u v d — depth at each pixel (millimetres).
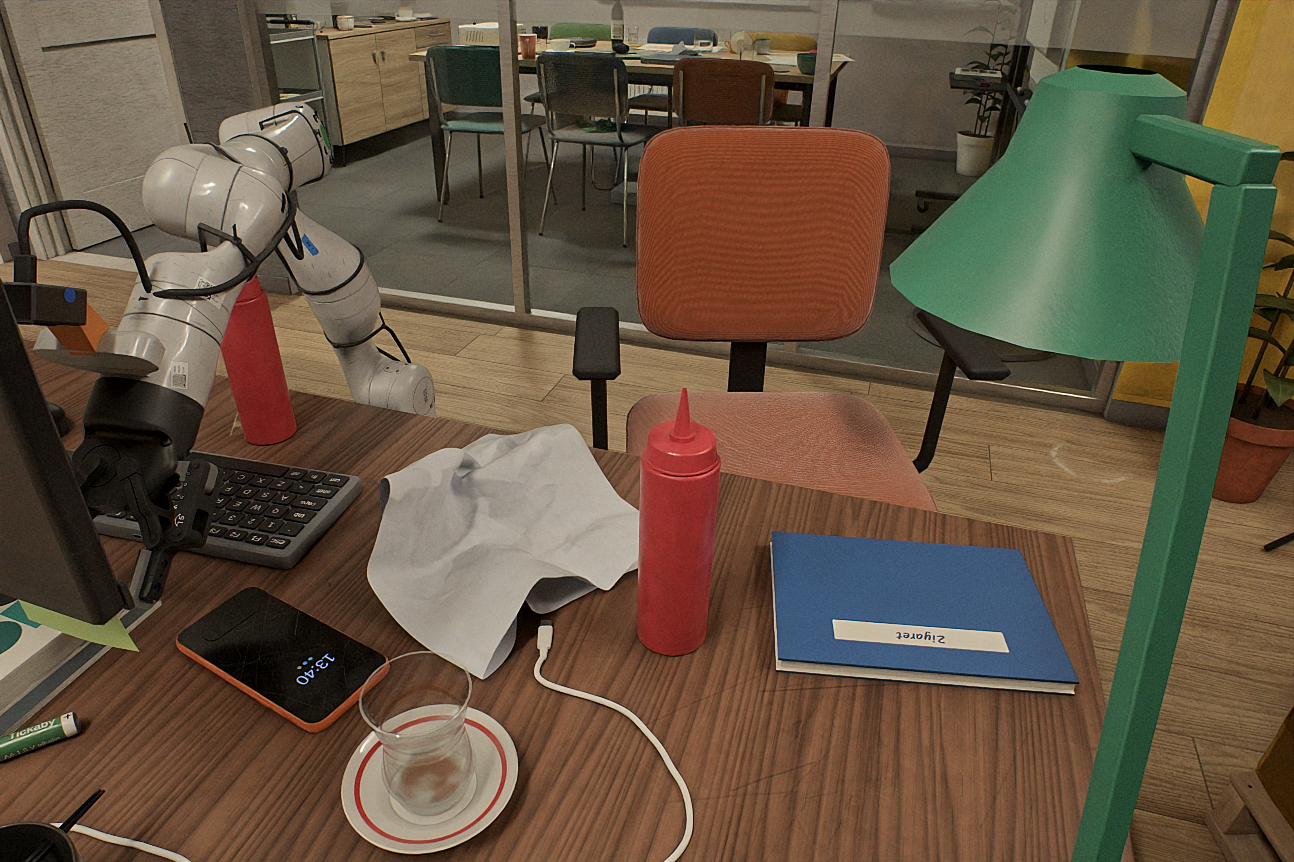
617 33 4165
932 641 597
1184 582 240
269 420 829
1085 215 248
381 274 3399
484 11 5921
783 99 4354
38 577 361
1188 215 252
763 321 1506
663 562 557
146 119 3830
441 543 695
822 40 2219
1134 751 260
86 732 530
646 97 4613
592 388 1344
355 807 473
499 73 3603
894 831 481
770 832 480
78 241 3615
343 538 713
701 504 535
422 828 470
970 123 5282
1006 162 272
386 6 5725
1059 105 251
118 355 527
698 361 2725
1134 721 256
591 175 4457
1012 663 579
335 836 472
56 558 348
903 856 467
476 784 500
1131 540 1924
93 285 3268
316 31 4808
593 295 3223
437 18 5665
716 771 516
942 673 573
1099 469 2191
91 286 3258
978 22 4994
